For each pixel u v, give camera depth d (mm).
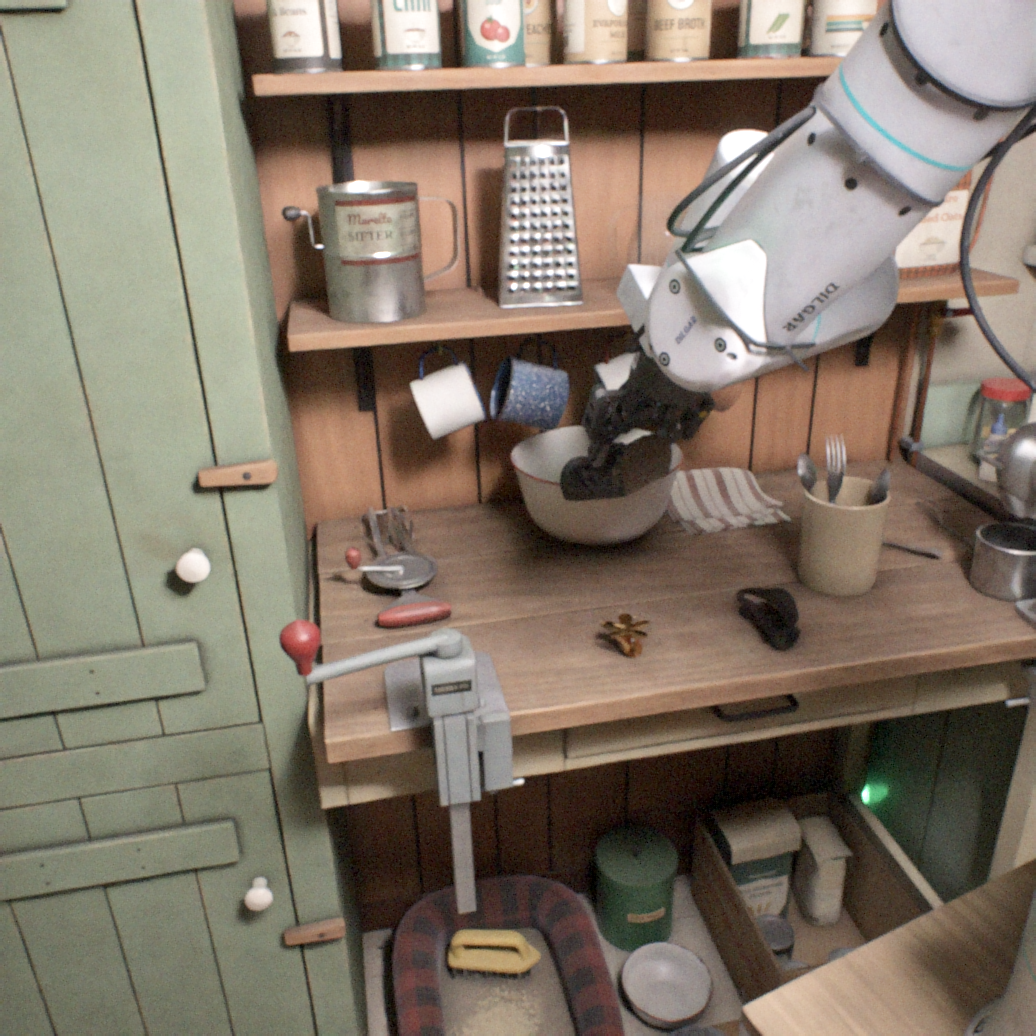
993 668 1198
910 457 1599
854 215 582
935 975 712
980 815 1526
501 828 1780
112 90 797
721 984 1684
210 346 899
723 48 1289
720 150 767
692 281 670
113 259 851
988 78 503
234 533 981
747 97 1322
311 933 1204
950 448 1584
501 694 1011
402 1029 1508
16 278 842
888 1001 693
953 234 1297
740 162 587
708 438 1529
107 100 800
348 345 1129
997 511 1398
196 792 1102
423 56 1030
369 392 1377
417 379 1393
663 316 702
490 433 1451
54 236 834
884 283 751
